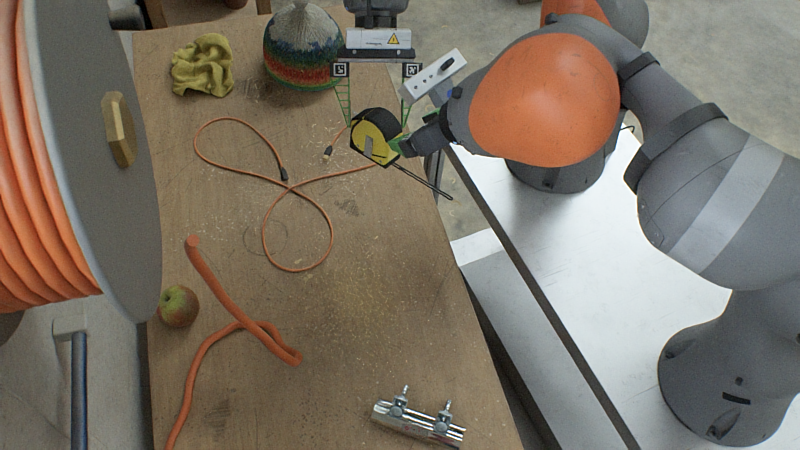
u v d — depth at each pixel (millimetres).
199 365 1152
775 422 1151
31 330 745
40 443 709
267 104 1509
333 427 1103
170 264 1262
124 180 580
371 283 1260
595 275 1371
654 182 602
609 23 1151
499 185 1493
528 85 598
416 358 1179
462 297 1253
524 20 3084
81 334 807
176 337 1179
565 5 1147
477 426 1115
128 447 1032
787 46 3076
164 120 1467
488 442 1101
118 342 1094
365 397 1134
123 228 542
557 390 1813
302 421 1106
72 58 482
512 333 1903
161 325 1191
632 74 647
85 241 438
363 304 1234
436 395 1142
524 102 601
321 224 1331
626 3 1184
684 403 1187
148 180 695
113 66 625
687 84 2894
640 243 1422
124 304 498
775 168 561
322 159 1425
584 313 1320
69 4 502
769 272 568
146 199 664
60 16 471
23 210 450
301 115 1495
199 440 1080
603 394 1241
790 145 2718
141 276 574
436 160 1719
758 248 558
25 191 443
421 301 1244
